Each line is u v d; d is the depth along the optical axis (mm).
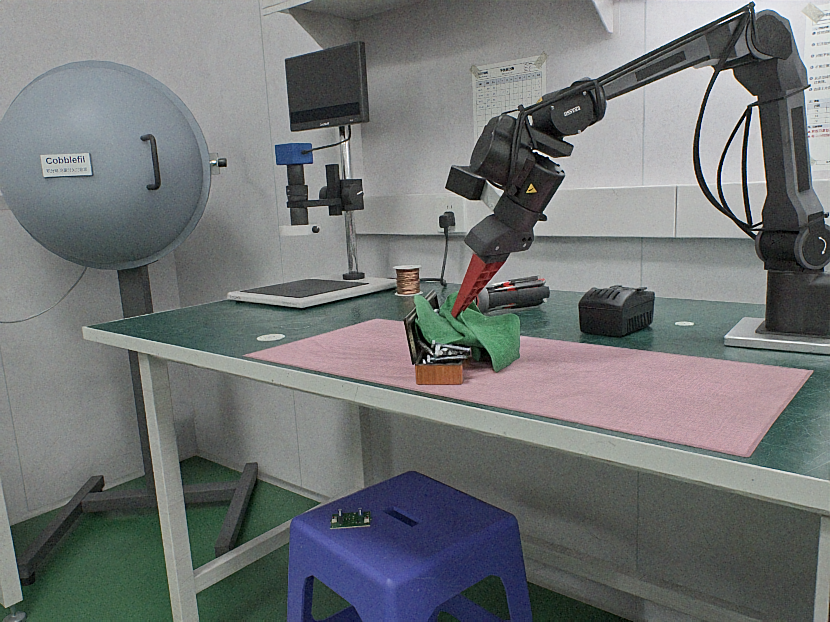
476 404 751
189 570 1443
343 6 1605
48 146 1595
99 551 1939
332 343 1077
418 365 825
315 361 970
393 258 1808
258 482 2347
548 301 1356
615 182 1383
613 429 655
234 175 2180
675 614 1472
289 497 2221
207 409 2542
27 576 1763
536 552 1526
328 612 1608
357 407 1813
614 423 671
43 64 2096
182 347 1105
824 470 547
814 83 1133
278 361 980
